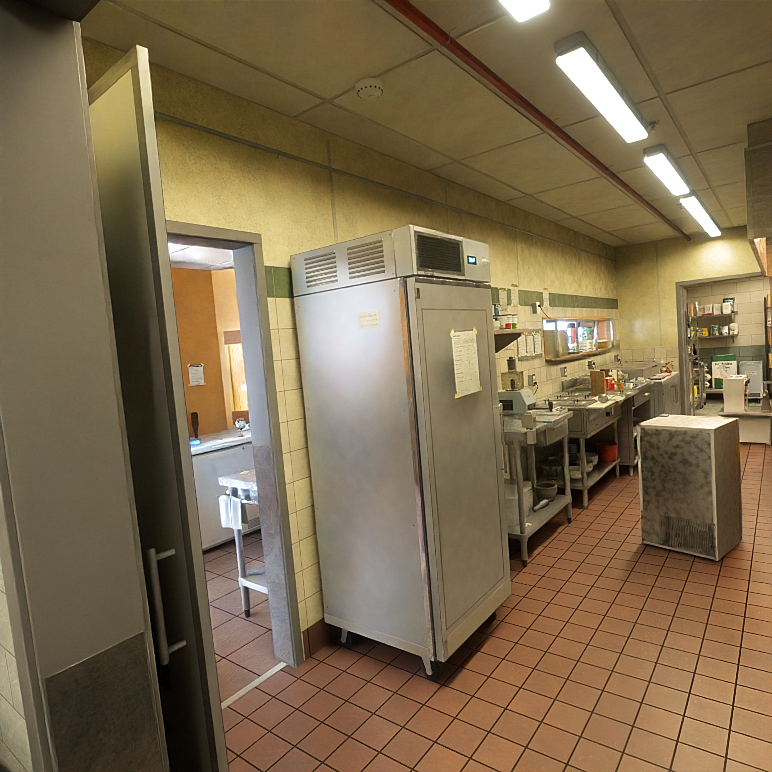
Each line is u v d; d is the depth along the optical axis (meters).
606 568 3.293
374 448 2.308
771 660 2.261
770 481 4.732
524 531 3.391
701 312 9.931
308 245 2.659
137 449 1.018
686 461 3.302
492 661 2.439
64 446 0.737
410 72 2.241
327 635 2.698
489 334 2.609
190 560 0.930
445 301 2.278
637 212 5.355
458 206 3.905
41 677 0.706
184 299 4.809
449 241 2.341
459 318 2.372
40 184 0.719
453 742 1.959
